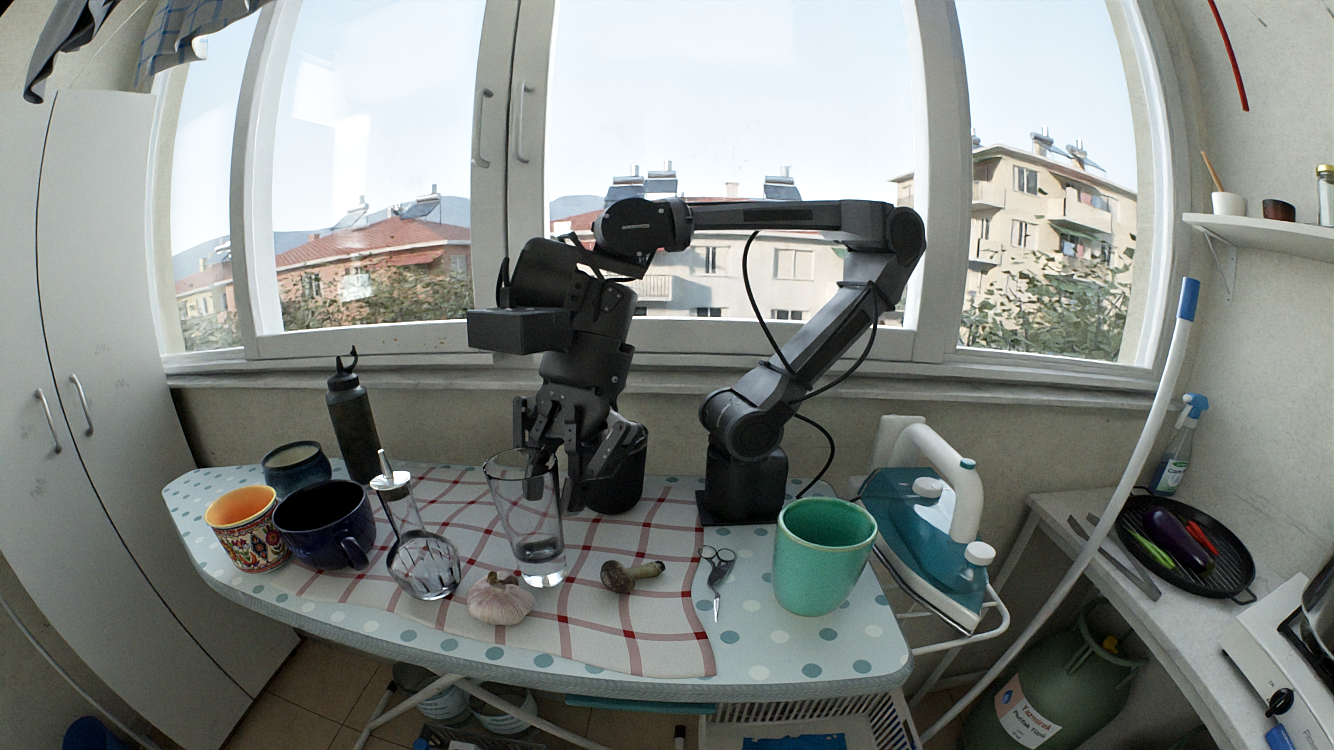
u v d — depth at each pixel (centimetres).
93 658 26.0
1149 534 47.0
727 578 40.4
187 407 70.0
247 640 75.4
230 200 50.9
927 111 45.0
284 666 89.2
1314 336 22.8
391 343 61.9
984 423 63.1
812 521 38.0
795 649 31.4
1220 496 45.8
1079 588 79.8
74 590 28.1
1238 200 29.7
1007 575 69.1
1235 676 17.0
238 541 30.3
